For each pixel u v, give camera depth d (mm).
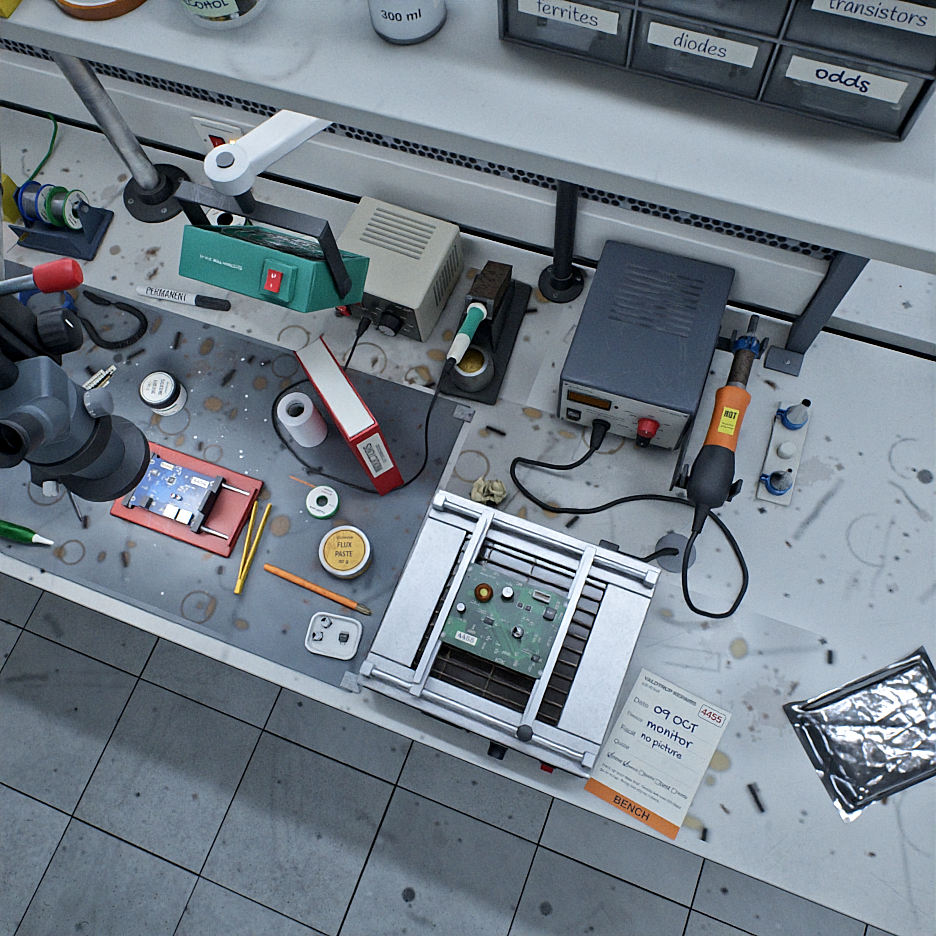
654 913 1532
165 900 1613
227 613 982
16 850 1667
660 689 913
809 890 838
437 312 1065
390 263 1007
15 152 1243
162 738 1714
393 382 1061
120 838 1659
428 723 924
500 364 1043
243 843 1634
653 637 932
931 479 963
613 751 896
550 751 837
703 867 1550
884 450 979
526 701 863
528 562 910
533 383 1046
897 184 499
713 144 520
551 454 1014
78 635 1801
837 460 980
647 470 996
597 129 531
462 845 1598
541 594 861
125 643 1786
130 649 1781
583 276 1090
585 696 851
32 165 1232
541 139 533
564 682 866
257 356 1091
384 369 1071
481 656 847
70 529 1035
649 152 522
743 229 901
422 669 842
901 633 911
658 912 1532
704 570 952
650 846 1569
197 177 1198
